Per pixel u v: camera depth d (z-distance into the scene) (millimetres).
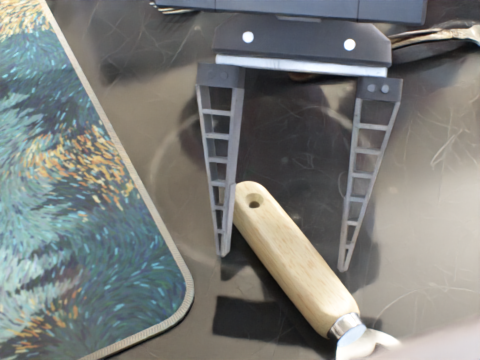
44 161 525
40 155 529
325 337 425
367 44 420
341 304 420
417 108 538
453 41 578
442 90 547
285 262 439
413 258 462
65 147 532
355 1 360
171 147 529
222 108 549
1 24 619
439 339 64
